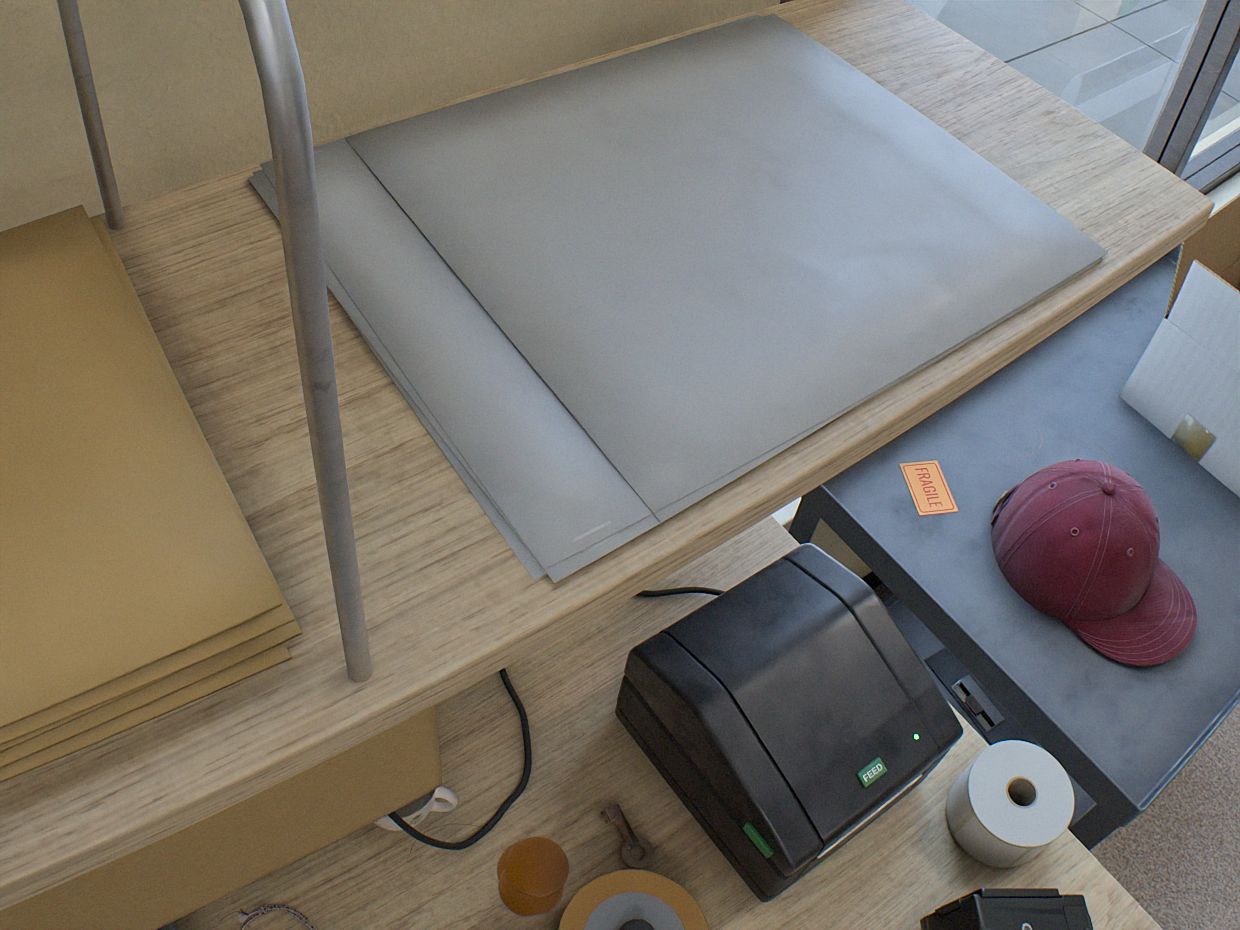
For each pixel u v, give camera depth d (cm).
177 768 29.3
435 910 75.3
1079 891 75.8
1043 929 66.4
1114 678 100.6
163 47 54.4
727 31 62.9
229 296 44.7
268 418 39.8
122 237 47.2
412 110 66.6
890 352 43.3
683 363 42.4
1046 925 66.7
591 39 71.6
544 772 84.7
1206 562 111.5
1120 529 102.0
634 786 84.0
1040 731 95.0
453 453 39.0
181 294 44.6
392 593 34.5
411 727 49.9
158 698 30.2
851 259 47.6
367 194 49.6
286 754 30.0
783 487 38.6
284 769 30.4
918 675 79.0
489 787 83.5
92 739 29.5
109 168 45.5
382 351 42.4
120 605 29.9
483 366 41.9
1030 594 107.3
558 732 87.6
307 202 19.8
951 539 114.4
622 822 80.6
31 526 31.4
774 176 52.0
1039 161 55.3
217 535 32.0
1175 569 110.9
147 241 47.0
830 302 45.4
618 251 47.3
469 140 53.1
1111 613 104.0
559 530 36.3
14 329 37.7
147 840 28.6
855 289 46.1
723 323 44.2
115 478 33.1
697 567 100.9
